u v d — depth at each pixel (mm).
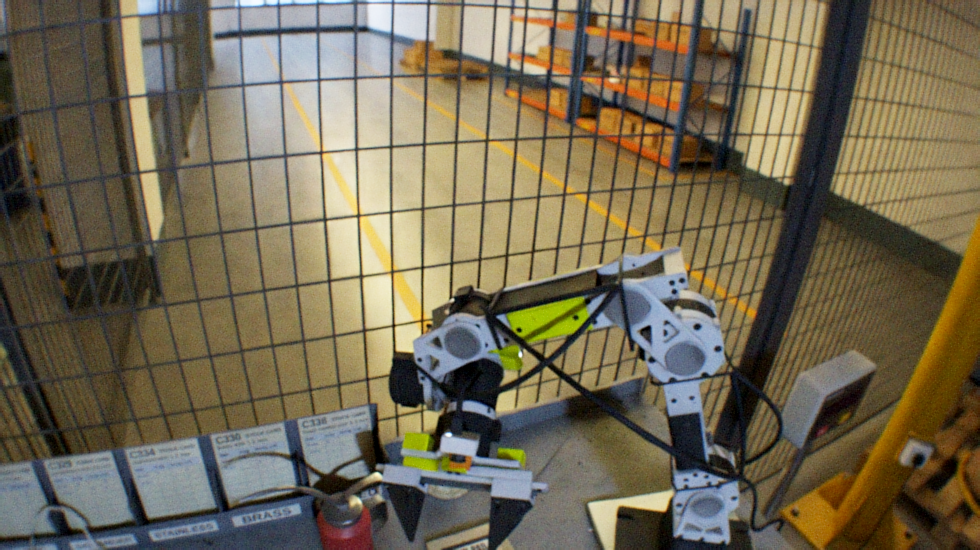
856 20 1029
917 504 1821
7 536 597
